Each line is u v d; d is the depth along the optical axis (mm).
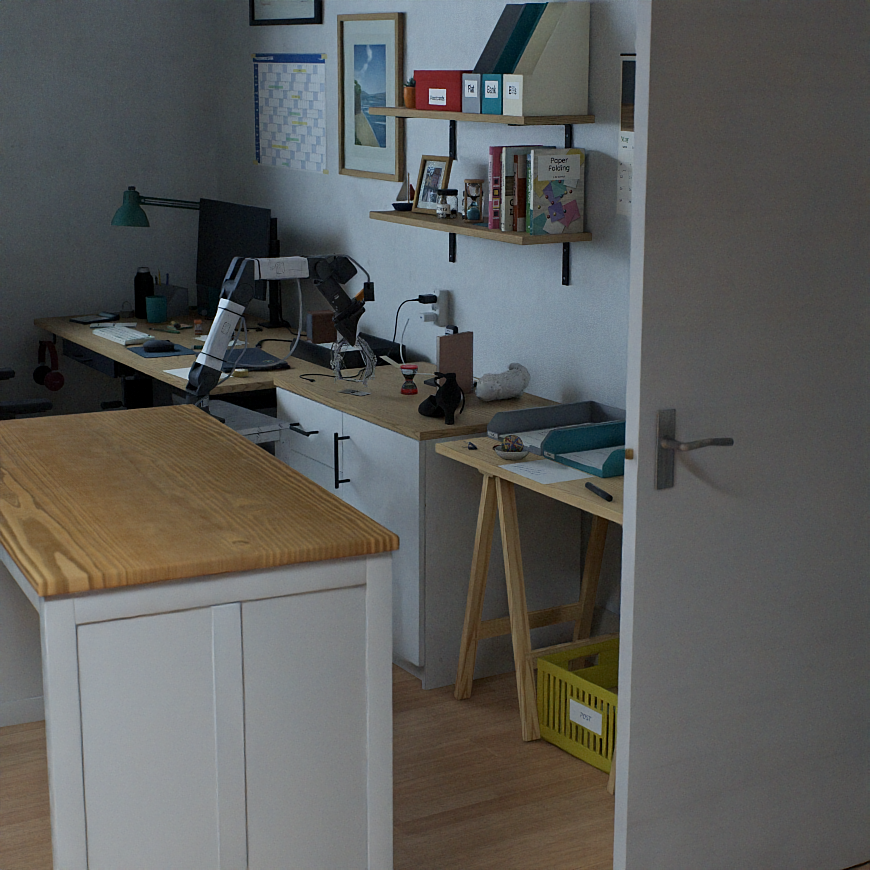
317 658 2941
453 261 5292
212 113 6737
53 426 3787
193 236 6798
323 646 2941
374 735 3015
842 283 3290
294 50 6082
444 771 4136
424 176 5174
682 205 3047
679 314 3093
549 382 4919
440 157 5118
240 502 3153
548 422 4600
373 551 2926
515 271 5006
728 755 3380
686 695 3288
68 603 2723
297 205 6203
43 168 6427
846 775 3574
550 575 4810
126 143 6577
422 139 5381
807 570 3394
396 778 4095
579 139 4656
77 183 6507
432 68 5279
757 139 3108
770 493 3299
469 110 4706
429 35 5272
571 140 4689
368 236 5763
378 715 3010
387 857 3080
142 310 6458
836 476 3385
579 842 3766
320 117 5964
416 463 4516
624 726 3242
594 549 4622
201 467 3417
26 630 3924
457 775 4113
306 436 5080
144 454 3526
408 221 5049
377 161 5629
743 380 3205
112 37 6467
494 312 5131
